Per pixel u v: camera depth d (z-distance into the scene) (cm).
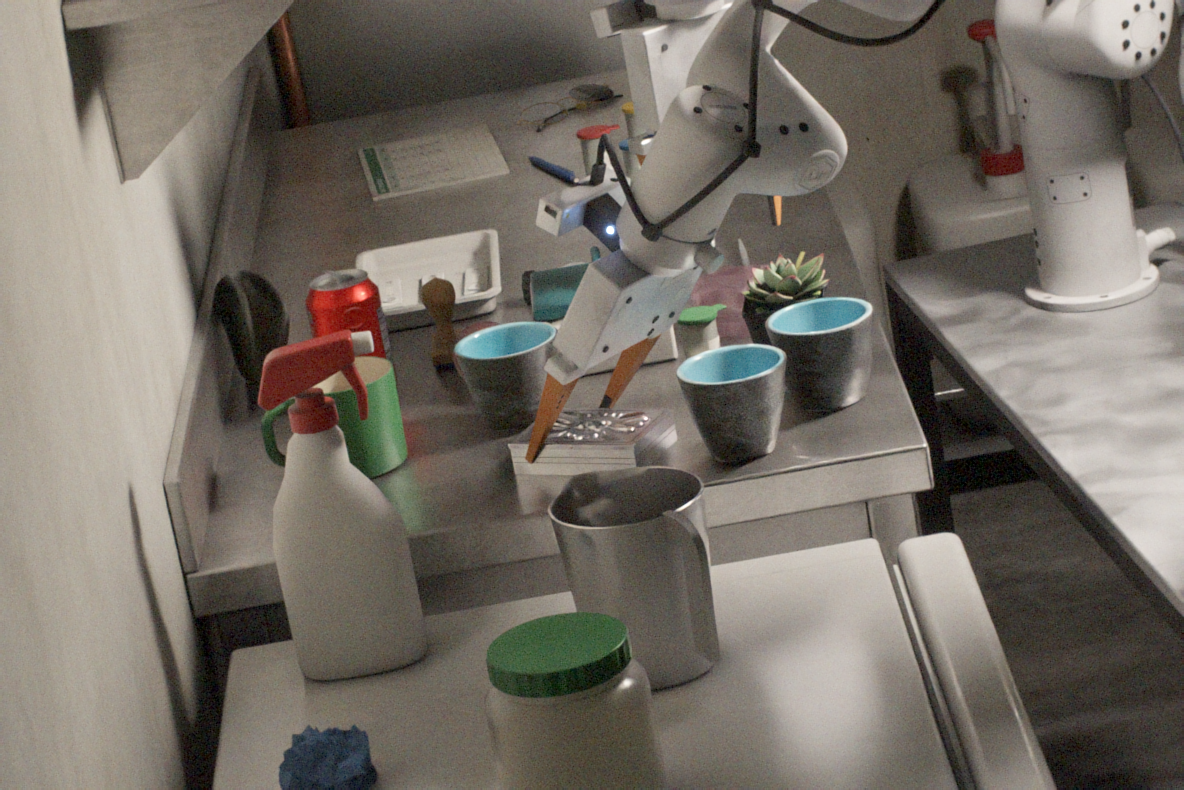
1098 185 322.8
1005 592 470.4
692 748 243.7
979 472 512.4
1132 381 306.3
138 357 274.5
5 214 226.1
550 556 278.6
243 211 357.3
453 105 402.8
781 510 277.9
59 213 248.0
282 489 261.9
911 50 508.6
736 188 268.3
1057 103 320.8
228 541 283.1
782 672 253.0
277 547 262.5
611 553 249.2
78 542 231.8
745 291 297.7
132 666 245.1
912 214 516.8
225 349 320.9
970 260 345.3
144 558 259.3
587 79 403.4
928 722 241.1
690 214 268.1
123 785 232.7
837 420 285.0
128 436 262.0
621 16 302.3
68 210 252.3
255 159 378.8
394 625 263.8
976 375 316.2
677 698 251.9
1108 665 443.6
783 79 271.8
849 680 249.7
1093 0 311.0
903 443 277.7
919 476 277.4
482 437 295.9
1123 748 421.2
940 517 355.3
